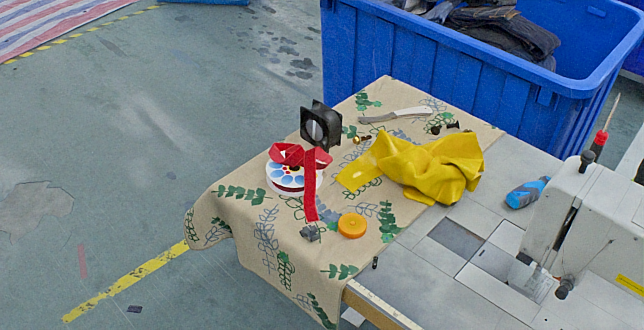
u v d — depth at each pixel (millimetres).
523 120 1464
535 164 1088
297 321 1673
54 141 2309
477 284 859
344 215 947
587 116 1608
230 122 2437
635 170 1098
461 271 879
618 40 1747
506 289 852
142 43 2978
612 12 1720
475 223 961
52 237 1895
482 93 1517
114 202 2039
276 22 3192
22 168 2170
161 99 2564
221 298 1729
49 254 1835
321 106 1078
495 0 1735
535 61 1687
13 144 2288
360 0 1618
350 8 1692
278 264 959
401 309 822
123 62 2820
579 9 1797
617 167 1104
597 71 1343
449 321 806
